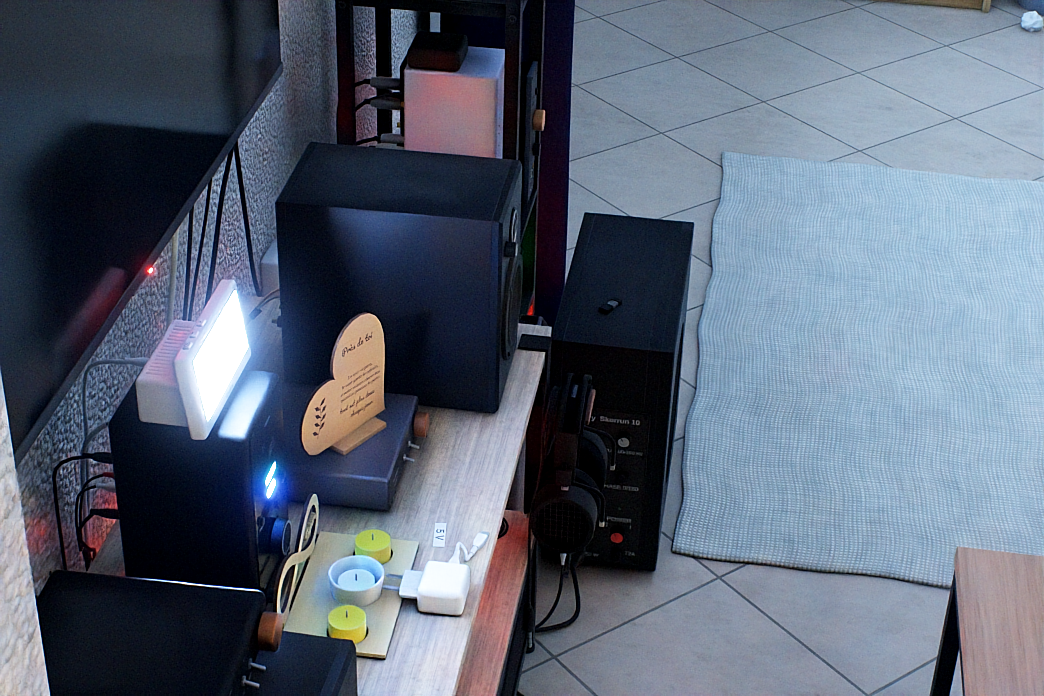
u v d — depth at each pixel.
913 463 2.916
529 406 2.098
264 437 1.692
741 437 2.966
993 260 3.504
